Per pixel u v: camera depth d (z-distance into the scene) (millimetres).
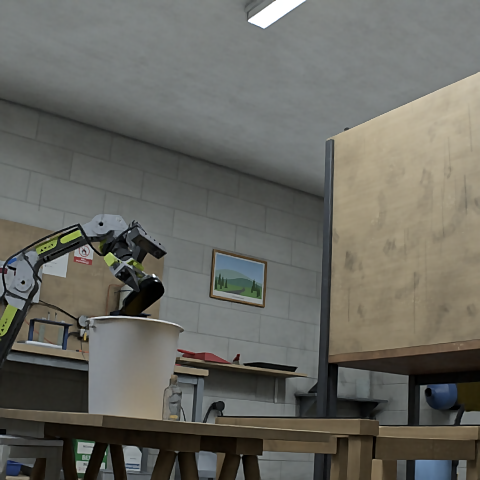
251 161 4862
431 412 4850
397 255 2717
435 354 2487
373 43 3318
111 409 1813
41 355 3346
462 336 2374
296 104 3997
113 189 4455
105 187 4425
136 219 4509
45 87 3961
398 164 2815
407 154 2783
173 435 1382
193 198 4792
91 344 1904
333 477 2450
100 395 1836
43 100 4124
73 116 4322
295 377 4993
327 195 3120
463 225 2474
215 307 4722
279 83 3773
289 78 3712
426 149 2701
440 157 2632
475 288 2372
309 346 5121
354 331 2825
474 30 3126
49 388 3963
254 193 5103
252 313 4887
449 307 2450
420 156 2721
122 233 1767
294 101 3963
